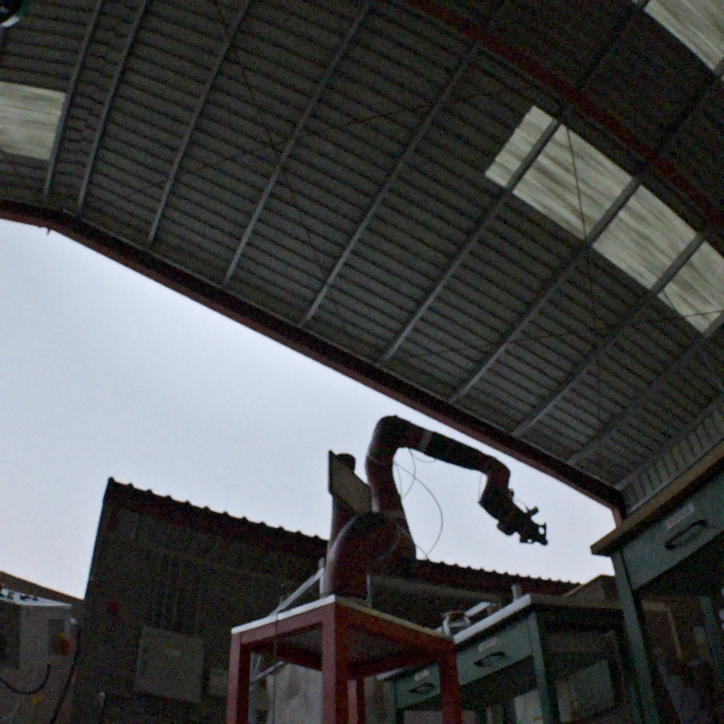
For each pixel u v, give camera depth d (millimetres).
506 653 1540
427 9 4799
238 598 4875
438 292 7529
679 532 1105
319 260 7487
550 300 7363
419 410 8249
